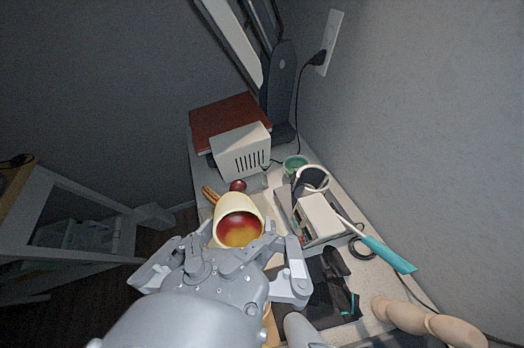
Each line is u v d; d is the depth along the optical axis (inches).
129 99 25.41
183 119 30.78
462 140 8.73
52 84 21.42
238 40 12.05
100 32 18.77
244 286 2.86
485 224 8.92
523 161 7.14
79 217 47.93
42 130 25.70
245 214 8.52
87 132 27.89
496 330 9.96
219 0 10.10
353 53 13.02
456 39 7.82
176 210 60.59
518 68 6.55
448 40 8.07
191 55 22.90
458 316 11.81
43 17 16.83
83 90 22.86
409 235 13.45
